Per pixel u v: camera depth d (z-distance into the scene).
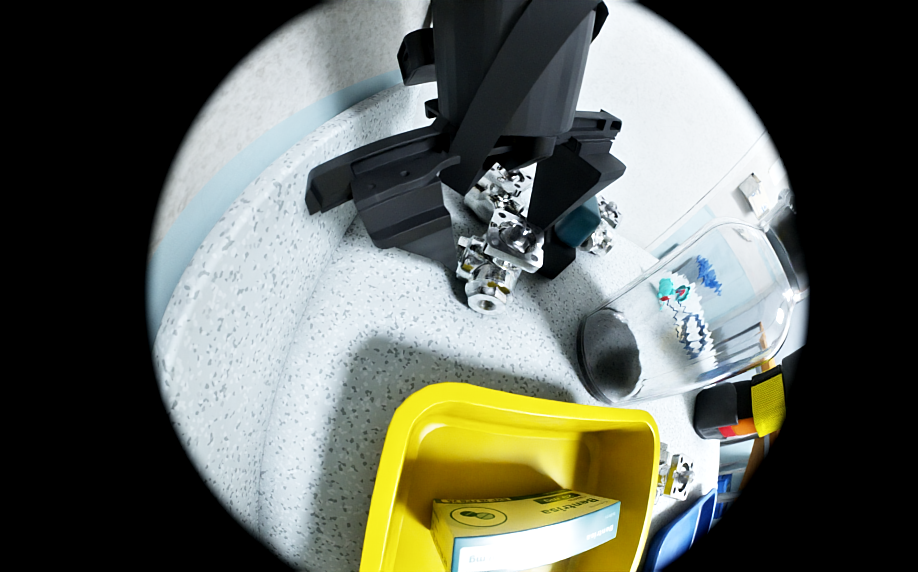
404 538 0.082
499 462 0.124
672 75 0.117
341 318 0.138
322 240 0.130
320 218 0.118
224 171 0.051
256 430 0.075
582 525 0.069
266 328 0.087
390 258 0.171
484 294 0.148
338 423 0.108
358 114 0.107
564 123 0.067
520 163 0.085
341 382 0.120
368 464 0.102
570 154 0.109
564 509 0.084
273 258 0.082
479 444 0.127
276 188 0.068
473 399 0.090
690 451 0.173
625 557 0.064
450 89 0.059
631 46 0.110
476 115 0.060
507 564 0.054
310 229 0.110
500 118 0.059
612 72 0.145
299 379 0.110
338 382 0.119
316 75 0.073
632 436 0.121
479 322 0.170
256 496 0.058
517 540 0.061
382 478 0.064
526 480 0.122
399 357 0.140
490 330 0.170
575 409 0.101
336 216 0.140
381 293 0.156
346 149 0.114
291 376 0.109
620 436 0.130
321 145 0.087
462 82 0.054
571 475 0.130
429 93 0.201
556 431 0.140
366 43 0.090
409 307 0.158
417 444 0.116
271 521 0.056
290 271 0.101
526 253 0.139
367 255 0.165
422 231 0.079
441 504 0.092
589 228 0.160
